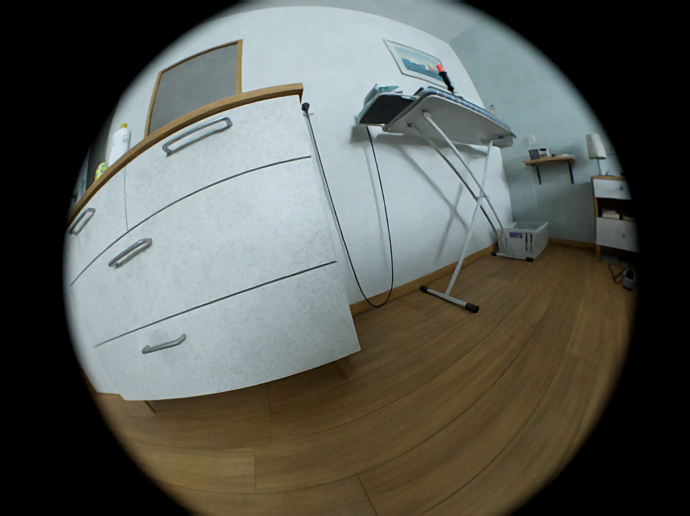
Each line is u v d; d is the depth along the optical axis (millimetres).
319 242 370
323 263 381
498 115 959
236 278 325
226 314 327
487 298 689
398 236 921
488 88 852
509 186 1247
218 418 359
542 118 579
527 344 368
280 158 311
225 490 138
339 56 602
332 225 804
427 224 972
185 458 179
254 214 317
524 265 838
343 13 455
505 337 443
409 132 757
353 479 205
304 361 404
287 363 390
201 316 307
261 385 519
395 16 512
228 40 321
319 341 407
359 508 139
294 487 187
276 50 477
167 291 269
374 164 813
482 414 259
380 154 813
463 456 189
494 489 90
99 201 129
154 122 346
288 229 345
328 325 408
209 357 322
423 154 892
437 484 154
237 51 381
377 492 169
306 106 613
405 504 132
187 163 240
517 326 457
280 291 361
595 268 419
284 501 150
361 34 574
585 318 276
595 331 206
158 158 202
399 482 182
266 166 311
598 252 429
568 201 707
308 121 669
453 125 658
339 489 185
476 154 1048
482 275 916
